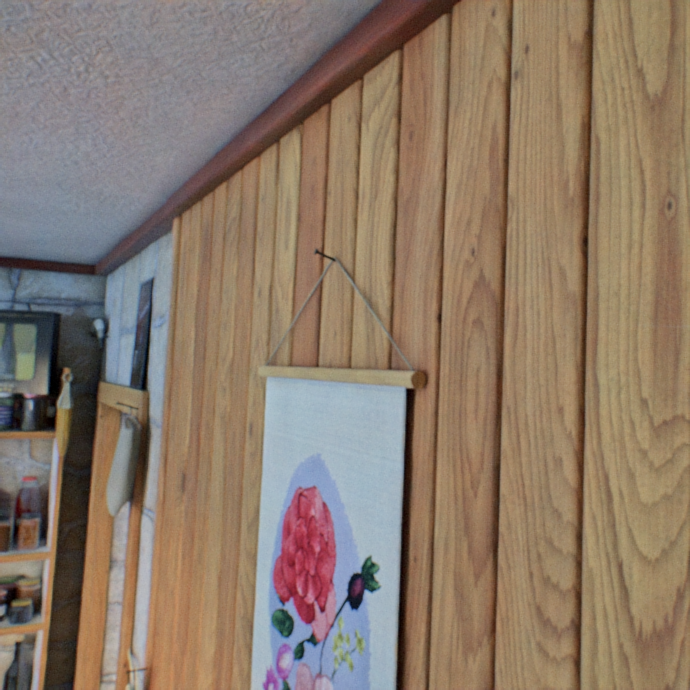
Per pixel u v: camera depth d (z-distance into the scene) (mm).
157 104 1078
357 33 792
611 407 466
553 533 506
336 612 775
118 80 992
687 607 408
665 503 424
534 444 530
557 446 508
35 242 2412
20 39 880
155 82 994
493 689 563
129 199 1718
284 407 960
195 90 1017
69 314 2903
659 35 453
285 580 912
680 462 417
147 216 1911
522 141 567
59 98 1071
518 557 537
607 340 473
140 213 1876
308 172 972
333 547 794
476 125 626
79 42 880
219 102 1060
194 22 815
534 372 536
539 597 514
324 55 876
